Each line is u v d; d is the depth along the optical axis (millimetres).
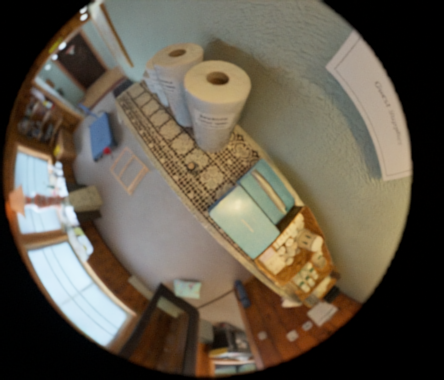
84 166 1877
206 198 432
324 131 176
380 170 68
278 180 390
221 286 1593
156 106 482
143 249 1686
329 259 317
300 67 127
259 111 313
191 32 215
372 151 80
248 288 1391
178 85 248
